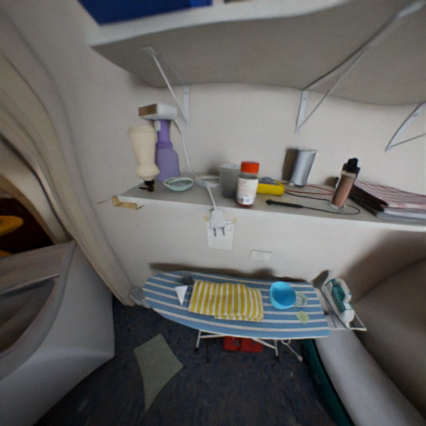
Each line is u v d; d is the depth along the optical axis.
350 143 0.421
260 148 0.498
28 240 1.576
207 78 0.374
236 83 0.404
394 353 0.684
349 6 0.131
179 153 0.556
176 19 0.151
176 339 1.044
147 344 0.950
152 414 0.628
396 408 0.576
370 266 0.699
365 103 0.343
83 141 0.588
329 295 0.639
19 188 0.928
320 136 0.437
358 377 0.612
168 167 0.595
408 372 0.656
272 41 0.179
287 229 0.654
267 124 0.454
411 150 0.380
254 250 0.757
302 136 0.450
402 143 0.375
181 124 0.498
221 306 0.594
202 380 0.752
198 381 0.745
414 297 0.627
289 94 0.392
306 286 0.734
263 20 0.143
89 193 0.760
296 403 0.676
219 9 0.141
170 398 0.666
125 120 0.515
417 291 0.621
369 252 0.644
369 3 0.132
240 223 0.680
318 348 0.760
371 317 0.780
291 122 0.435
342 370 0.629
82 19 0.351
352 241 0.627
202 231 0.746
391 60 0.194
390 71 0.214
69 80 0.442
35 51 0.417
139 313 1.218
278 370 0.803
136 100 0.469
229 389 0.712
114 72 0.415
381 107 0.341
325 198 0.385
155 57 0.227
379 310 0.745
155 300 0.649
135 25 0.159
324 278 0.802
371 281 0.773
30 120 0.408
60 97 0.482
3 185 0.957
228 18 0.144
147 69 0.287
